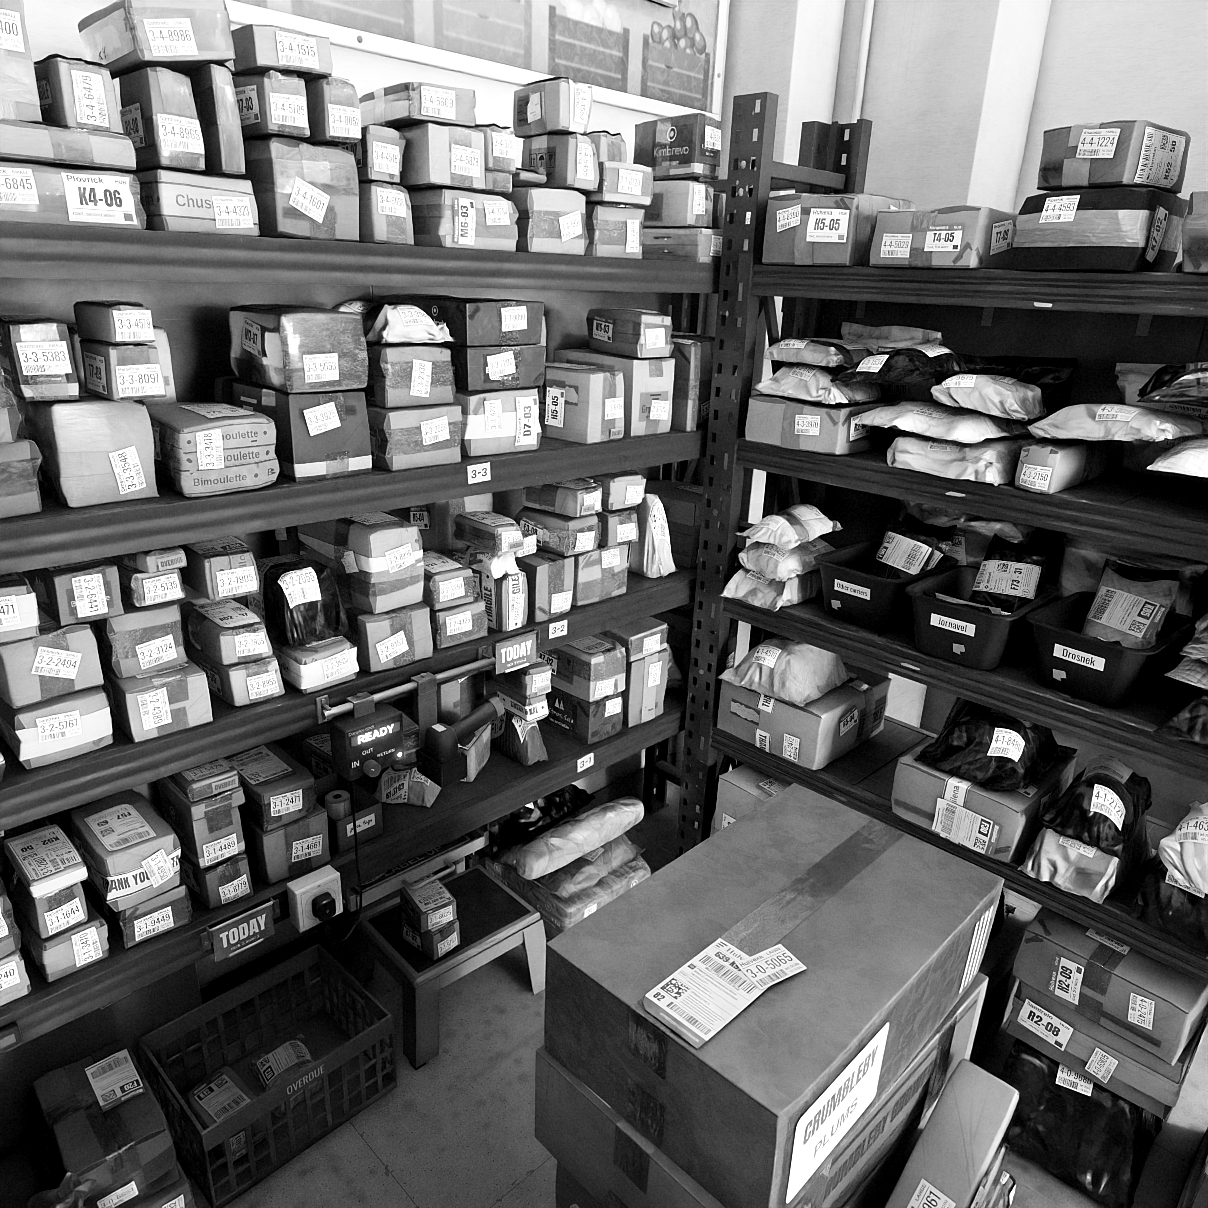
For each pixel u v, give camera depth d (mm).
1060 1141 1766
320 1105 1881
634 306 2414
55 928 1332
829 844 1098
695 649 2192
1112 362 1766
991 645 1665
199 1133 1604
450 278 1471
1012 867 1727
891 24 2278
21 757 1239
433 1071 1979
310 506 1407
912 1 2230
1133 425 1402
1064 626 1717
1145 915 1556
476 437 1637
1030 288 1472
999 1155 1016
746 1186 785
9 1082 1722
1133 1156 1711
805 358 1800
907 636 1857
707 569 2106
